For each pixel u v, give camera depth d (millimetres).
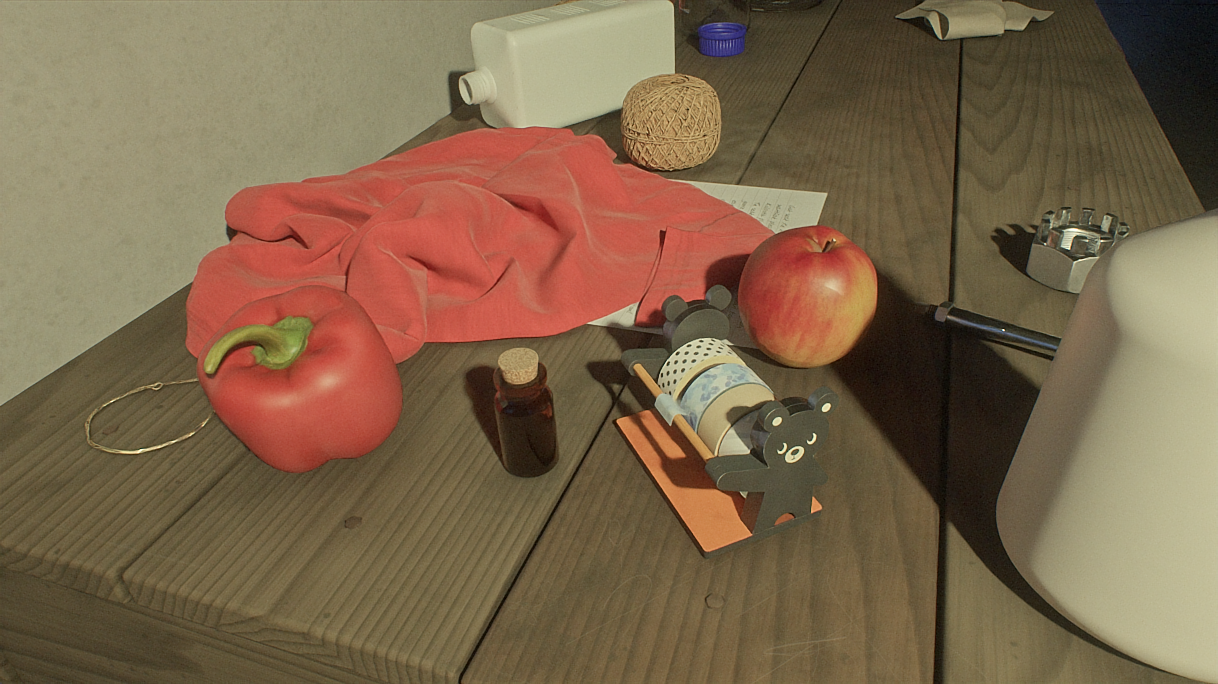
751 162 669
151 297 593
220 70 624
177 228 606
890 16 1047
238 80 641
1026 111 732
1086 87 777
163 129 584
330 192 547
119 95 549
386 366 364
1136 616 262
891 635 294
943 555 326
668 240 539
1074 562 273
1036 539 286
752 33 1014
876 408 399
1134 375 238
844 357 436
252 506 365
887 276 504
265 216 559
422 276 491
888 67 865
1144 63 2969
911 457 370
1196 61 2953
